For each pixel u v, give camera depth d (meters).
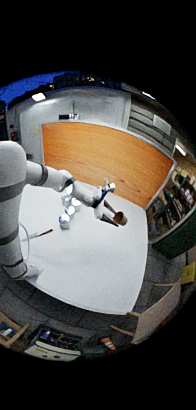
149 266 1.212
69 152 0.969
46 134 0.846
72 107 0.504
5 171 0.084
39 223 0.824
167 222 1.302
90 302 0.445
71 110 0.537
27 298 0.930
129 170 0.791
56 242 0.728
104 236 0.773
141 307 0.680
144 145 0.479
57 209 0.930
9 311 0.678
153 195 0.800
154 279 1.002
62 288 0.515
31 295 0.975
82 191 0.375
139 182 0.817
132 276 0.541
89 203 0.391
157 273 1.066
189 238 0.539
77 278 0.565
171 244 0.989
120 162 0.783
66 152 0.984
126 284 0.506
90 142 0.763
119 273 0.572
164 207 1.547
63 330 0.589
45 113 0.611
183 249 0.719
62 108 0.516
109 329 0.518
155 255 1.336
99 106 0.405
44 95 0.325
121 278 0.544
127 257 0.650
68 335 0.503
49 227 0.806
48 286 0.517
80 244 0.726
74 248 0.704
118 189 1.051
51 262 0.629
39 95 0.308
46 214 0.887
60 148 0.965
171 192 1.451
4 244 0.153
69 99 0.378
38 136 0.959
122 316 0.671
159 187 0.679
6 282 1.026
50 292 0.492
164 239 1.180
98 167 0.968
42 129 0.792
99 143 0.730
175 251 0.940
